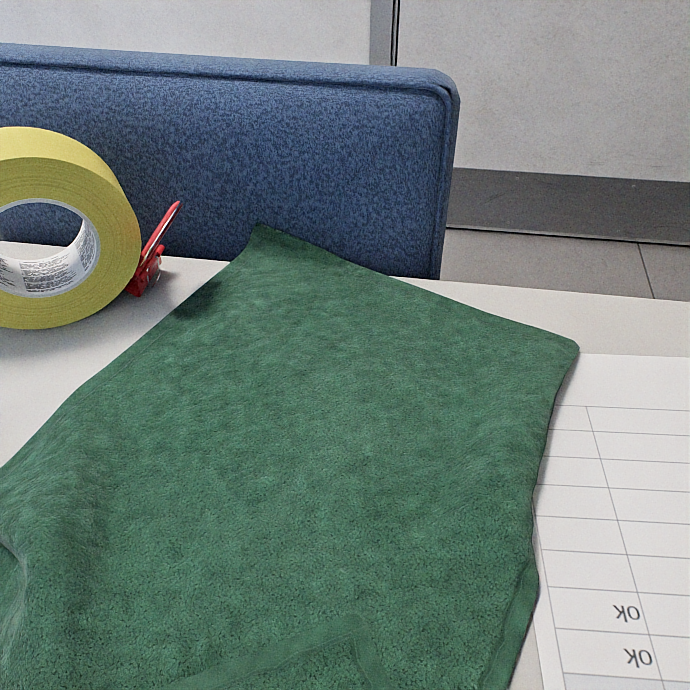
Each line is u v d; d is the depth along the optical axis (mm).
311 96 498
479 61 1576
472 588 358
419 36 1557
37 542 352
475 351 492
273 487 406
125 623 346
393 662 331
